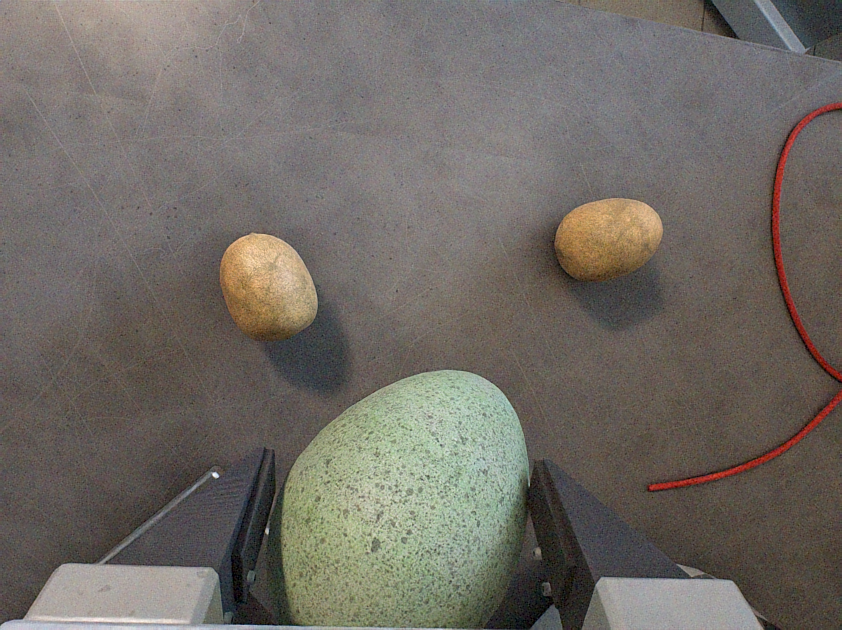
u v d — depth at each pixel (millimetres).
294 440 289
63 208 264
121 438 275
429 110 290
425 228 294
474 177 297
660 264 318
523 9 296
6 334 263
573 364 313
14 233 261
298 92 279
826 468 347
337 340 290
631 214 265
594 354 315
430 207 294
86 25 260
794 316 332
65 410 270
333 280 288
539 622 303
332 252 287
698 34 314
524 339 307
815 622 353
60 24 259
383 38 284
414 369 298
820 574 351
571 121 304
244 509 112
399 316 295
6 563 269
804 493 345
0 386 264
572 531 113
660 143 314
